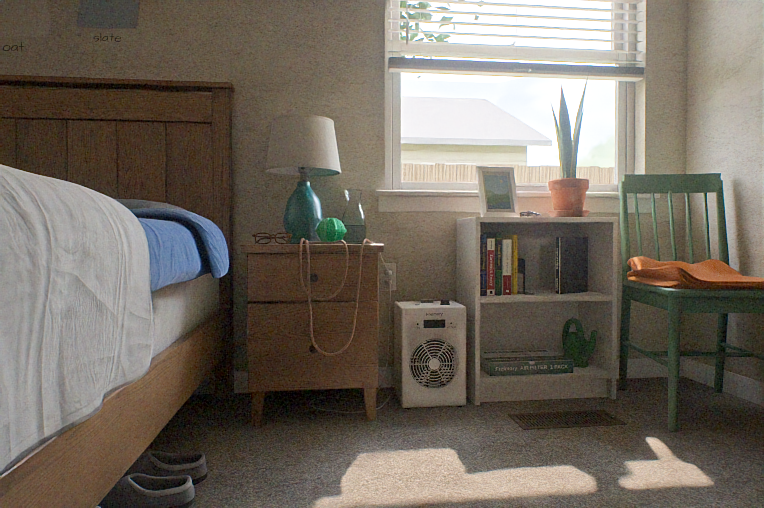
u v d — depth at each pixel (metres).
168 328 1.258
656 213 2.203
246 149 1.990
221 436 1.548
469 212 2.103
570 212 1.893
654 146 2.196
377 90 2.047
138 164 1.890
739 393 1.921
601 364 1.969
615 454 1.412
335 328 1.627
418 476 1.283
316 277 1.579
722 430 1.588
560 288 1.948
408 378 1.781
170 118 1.888
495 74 2.114
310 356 1.620
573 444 1.482
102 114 1.860
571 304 2.142
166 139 1.900
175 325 1.318
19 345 0.465
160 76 1.946
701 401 1.873
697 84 2.147
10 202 0.475
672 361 1.574
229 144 1.910
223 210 1.911
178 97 1.890
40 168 1.849
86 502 0.751
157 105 1.882
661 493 1.194
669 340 1.583
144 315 0.802
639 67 2.166
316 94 2.018
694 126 2.165
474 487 1.225
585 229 2.084
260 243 1.658
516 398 1.887
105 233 0.653
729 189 1.981
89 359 0.611
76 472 0.721
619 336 2.195
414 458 1.389
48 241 0.510
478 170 1.952
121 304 0.705
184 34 1.953
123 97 1.867
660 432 1.572
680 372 2.218
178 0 1.948
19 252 0.461
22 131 1.839
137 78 1.936
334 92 2.026
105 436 0.817
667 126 2.201
